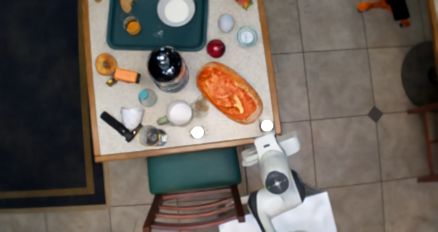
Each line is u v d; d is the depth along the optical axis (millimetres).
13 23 2512
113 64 1709
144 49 1721
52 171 2446
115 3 1748
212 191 2013
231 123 1721
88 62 1736
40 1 2523
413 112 2389
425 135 2285
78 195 2436
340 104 2483
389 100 2486
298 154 2460
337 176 2451
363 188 2446
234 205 1739
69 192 2437
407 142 2468
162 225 1597
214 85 1628
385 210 2437
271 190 1218
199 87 1675
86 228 2422
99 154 1709
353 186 2447
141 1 1753
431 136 2471
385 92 2489
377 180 2450
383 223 2431
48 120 2468
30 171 2445
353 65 2500
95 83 1731
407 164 2458
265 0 2527
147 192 2440
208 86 1636
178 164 1970
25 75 2488
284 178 1207
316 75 2495
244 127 1720
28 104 2475
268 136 1329
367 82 2493
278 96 2484
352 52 2506
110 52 1740
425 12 2529
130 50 1741
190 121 1666
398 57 2506
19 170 2445
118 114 1722
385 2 2415
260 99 1669
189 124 1720
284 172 1211
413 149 2465
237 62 1739
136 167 2451
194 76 1734
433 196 2443
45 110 2472
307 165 2456
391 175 2453
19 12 2517
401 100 2486
